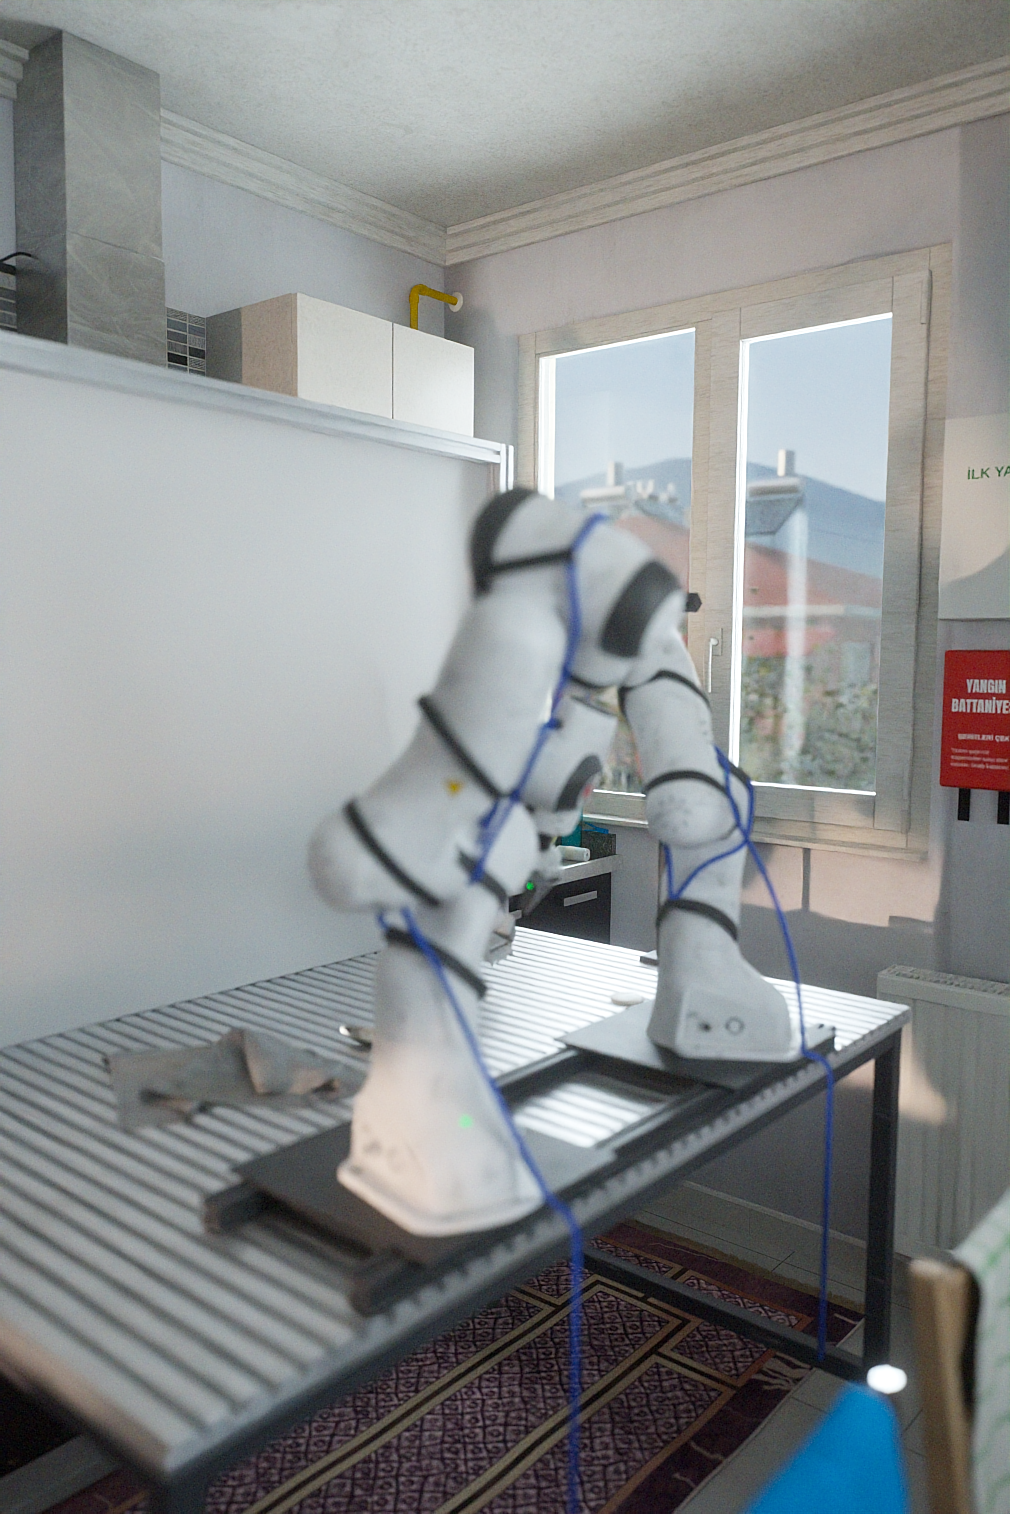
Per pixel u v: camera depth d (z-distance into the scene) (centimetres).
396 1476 200.2
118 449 175.8
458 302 328.9
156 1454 84.9
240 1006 188.6
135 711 180.8
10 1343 98.5
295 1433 210.9
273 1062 157.1
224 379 268.5
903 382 251.5
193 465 186.1
